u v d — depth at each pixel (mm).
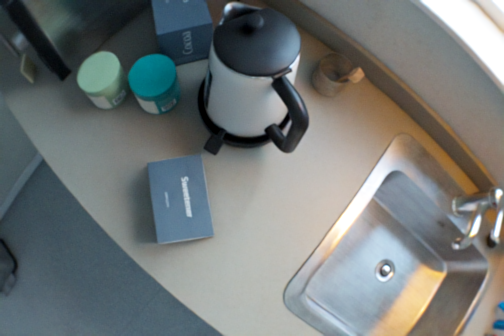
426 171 612
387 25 508
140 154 564
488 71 389
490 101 445
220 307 515
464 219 596
